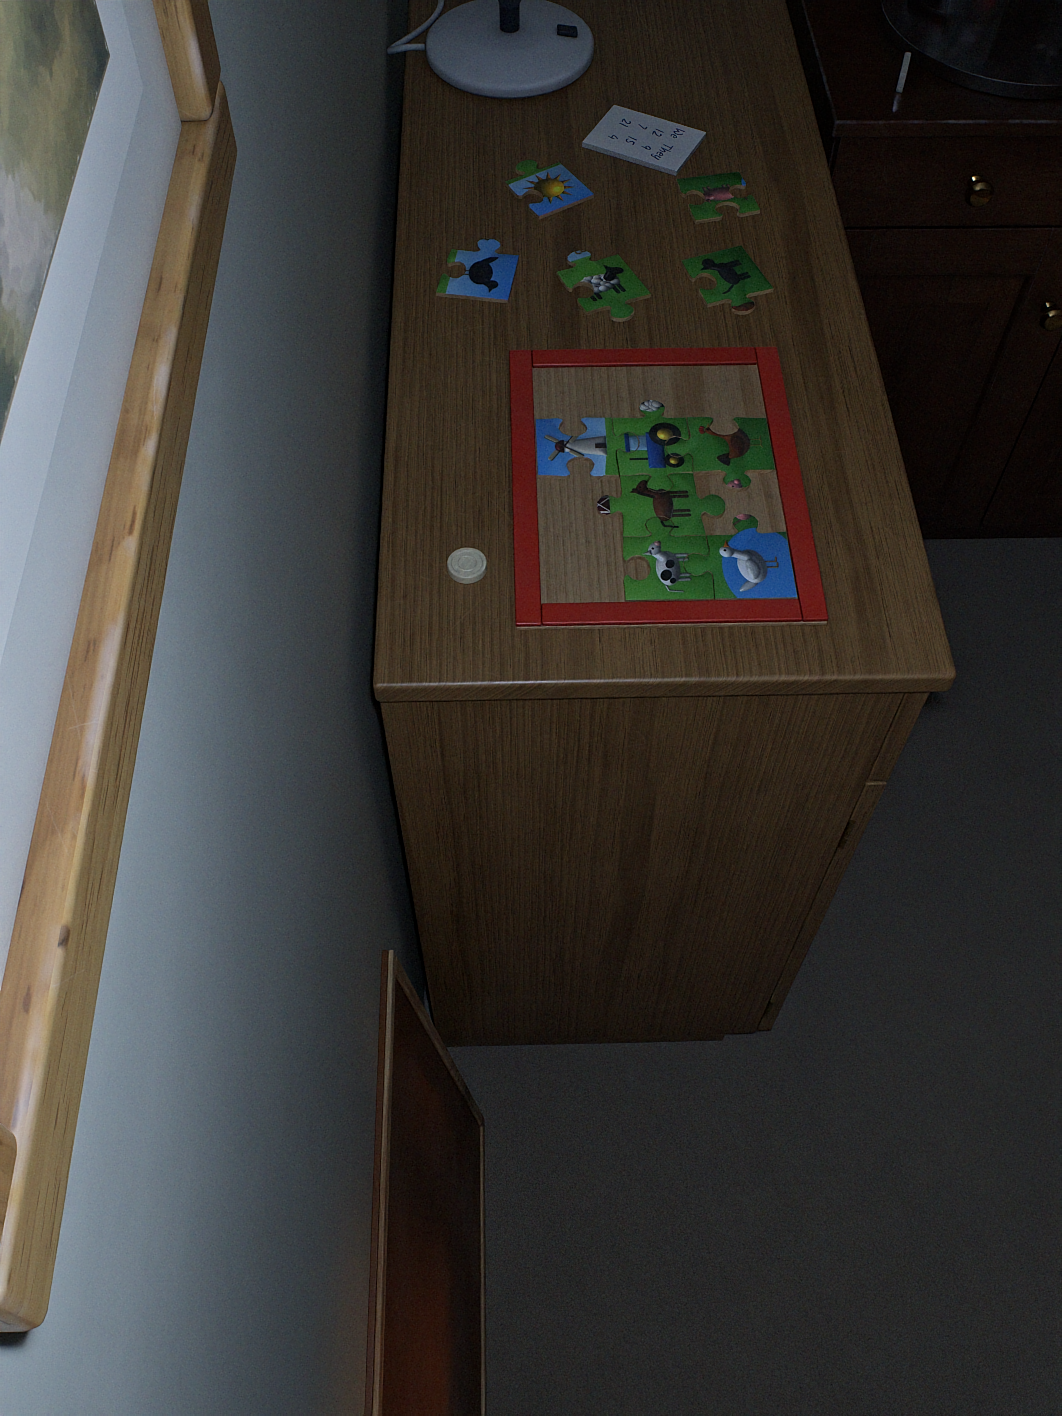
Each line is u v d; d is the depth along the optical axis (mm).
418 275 1208
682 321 1173
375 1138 1094
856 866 1850
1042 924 1801
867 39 1576
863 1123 1651
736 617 979
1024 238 1635
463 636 979
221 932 534
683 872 1249
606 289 1190
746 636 980
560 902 1299
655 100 1365
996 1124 1650
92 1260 362
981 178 1557
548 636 979
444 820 1150
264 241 659
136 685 335
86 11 334
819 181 1288
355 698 1021
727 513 1042
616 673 961
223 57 566
